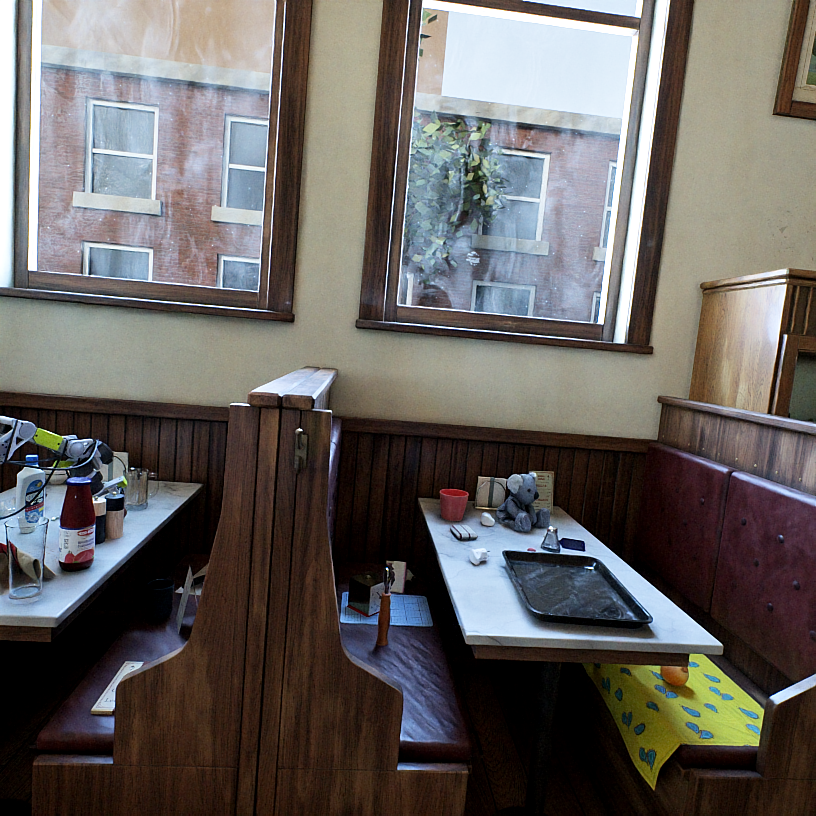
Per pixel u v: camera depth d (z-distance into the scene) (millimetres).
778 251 2378
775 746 1322
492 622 1317
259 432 1148
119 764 1202
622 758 1658
